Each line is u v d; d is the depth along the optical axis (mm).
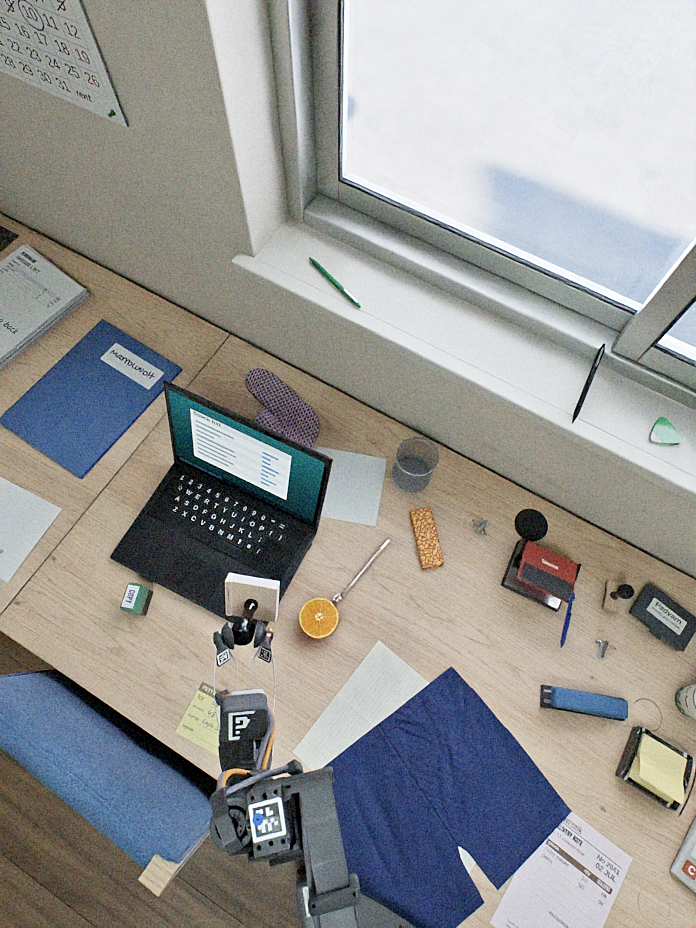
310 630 990
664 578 1080
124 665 988
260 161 864
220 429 974
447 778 934
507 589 1062
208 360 1236
